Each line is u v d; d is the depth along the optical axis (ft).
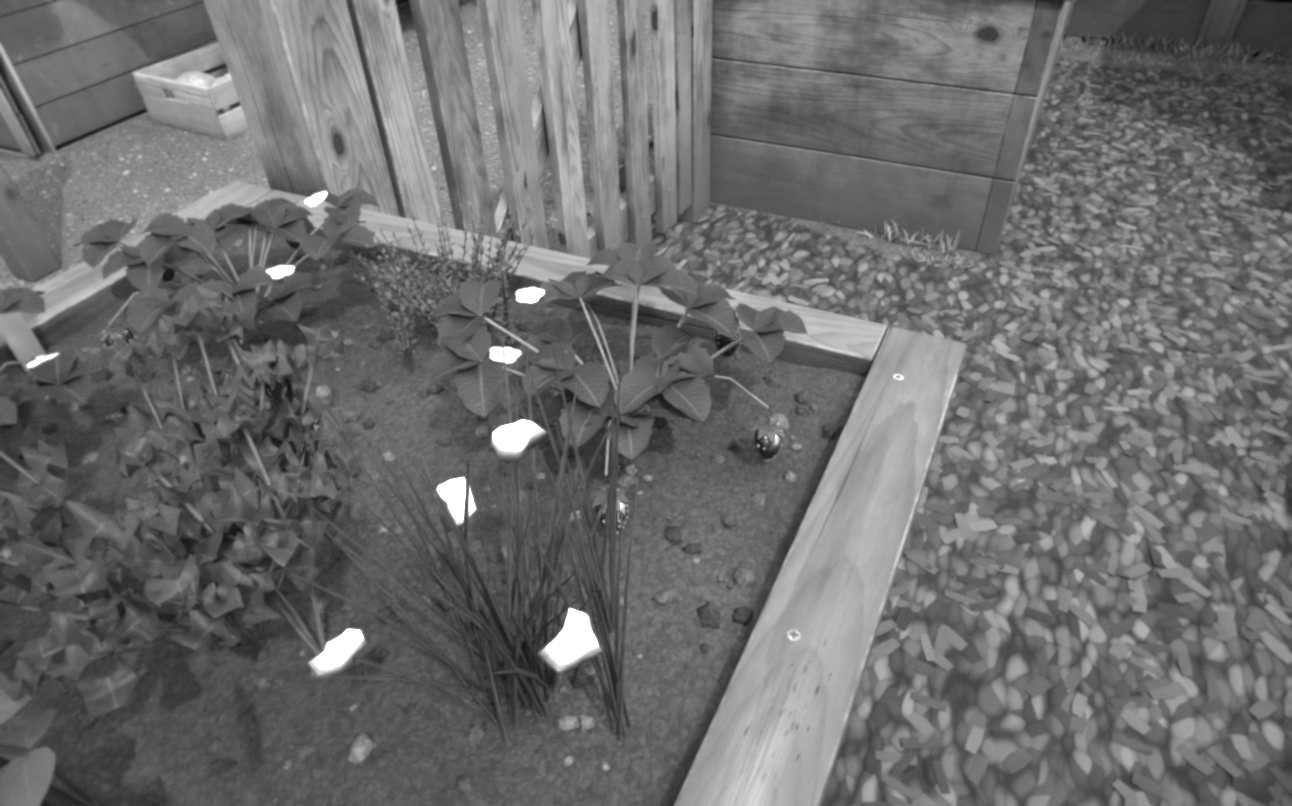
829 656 1.533
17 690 1.111
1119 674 3.476
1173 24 9.068
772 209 6.651
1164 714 3.334
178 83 8.182
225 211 2.577
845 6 5.488
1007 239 6.223
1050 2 4.956
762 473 1.999
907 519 1.776
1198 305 5.475
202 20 9.292
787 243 6.307
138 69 8.802
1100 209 6.518
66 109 8.267
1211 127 7.599
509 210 4.264
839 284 5.844
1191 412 4.686
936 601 3.795
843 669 1.512
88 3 8.193
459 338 1.940
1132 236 6.184
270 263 2.879
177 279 2.803
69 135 8.349
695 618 1.685
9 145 8.254
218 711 1.562
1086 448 4.494
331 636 1.694
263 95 2.941
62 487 1.418
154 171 7.849
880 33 5.492
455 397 2.258
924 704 3.409
